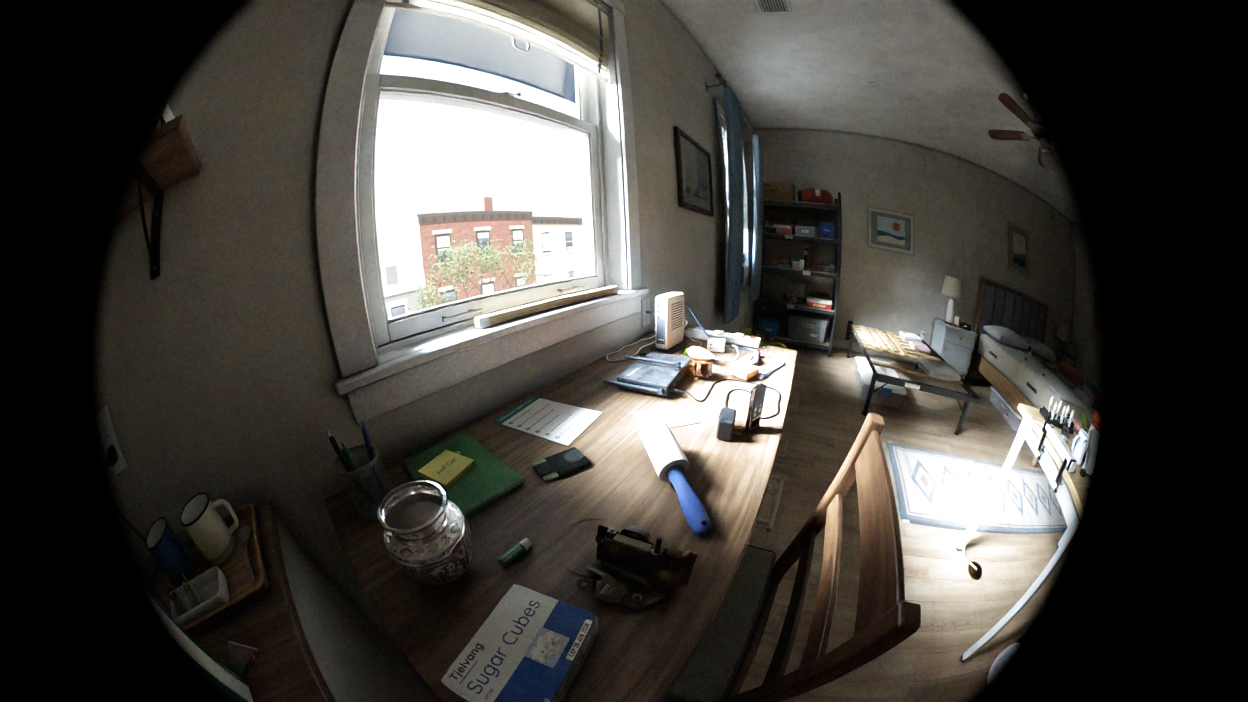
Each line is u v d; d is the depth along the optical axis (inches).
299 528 14.20
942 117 35.49
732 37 48.67
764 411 25.81
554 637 8.28
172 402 5.73
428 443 24.09
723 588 11.28
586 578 12.07
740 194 74.37
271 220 10.84
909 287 95.88
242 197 8.37
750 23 40.07
